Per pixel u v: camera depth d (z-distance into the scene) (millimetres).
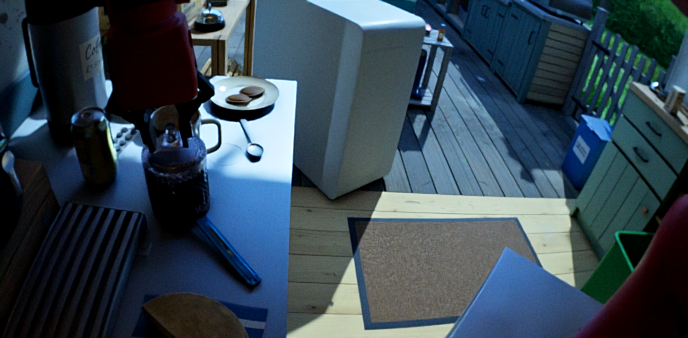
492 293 513
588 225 1894
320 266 1594
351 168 1825
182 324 365
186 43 383
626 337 267
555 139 2772
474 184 2176
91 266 407
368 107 1660
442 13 5100
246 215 554
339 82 1609
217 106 781
